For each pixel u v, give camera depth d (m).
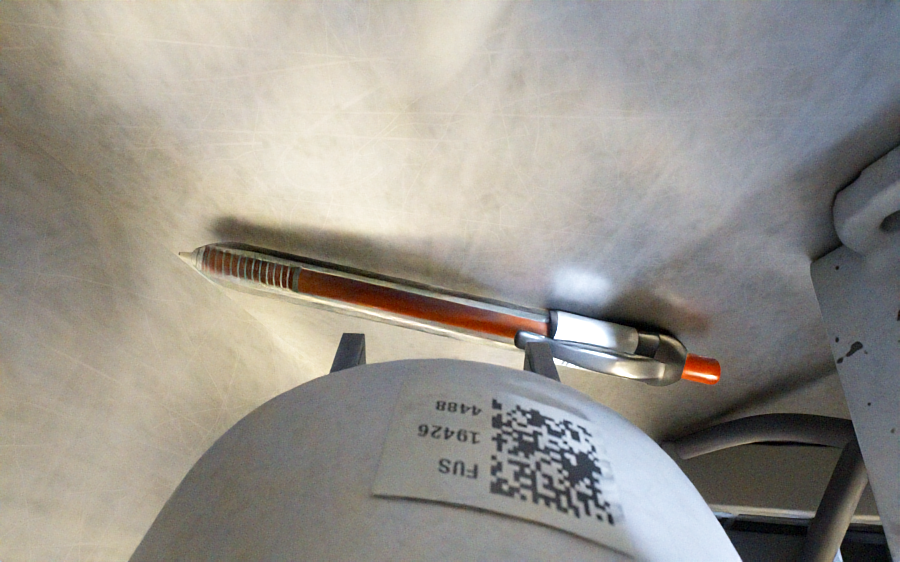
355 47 0.066
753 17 0.055
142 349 0.111
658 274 0.097
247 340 0.141
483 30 0.062
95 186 0.102
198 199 0.101
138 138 0.088
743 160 0.072
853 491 0.113
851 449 0.114
